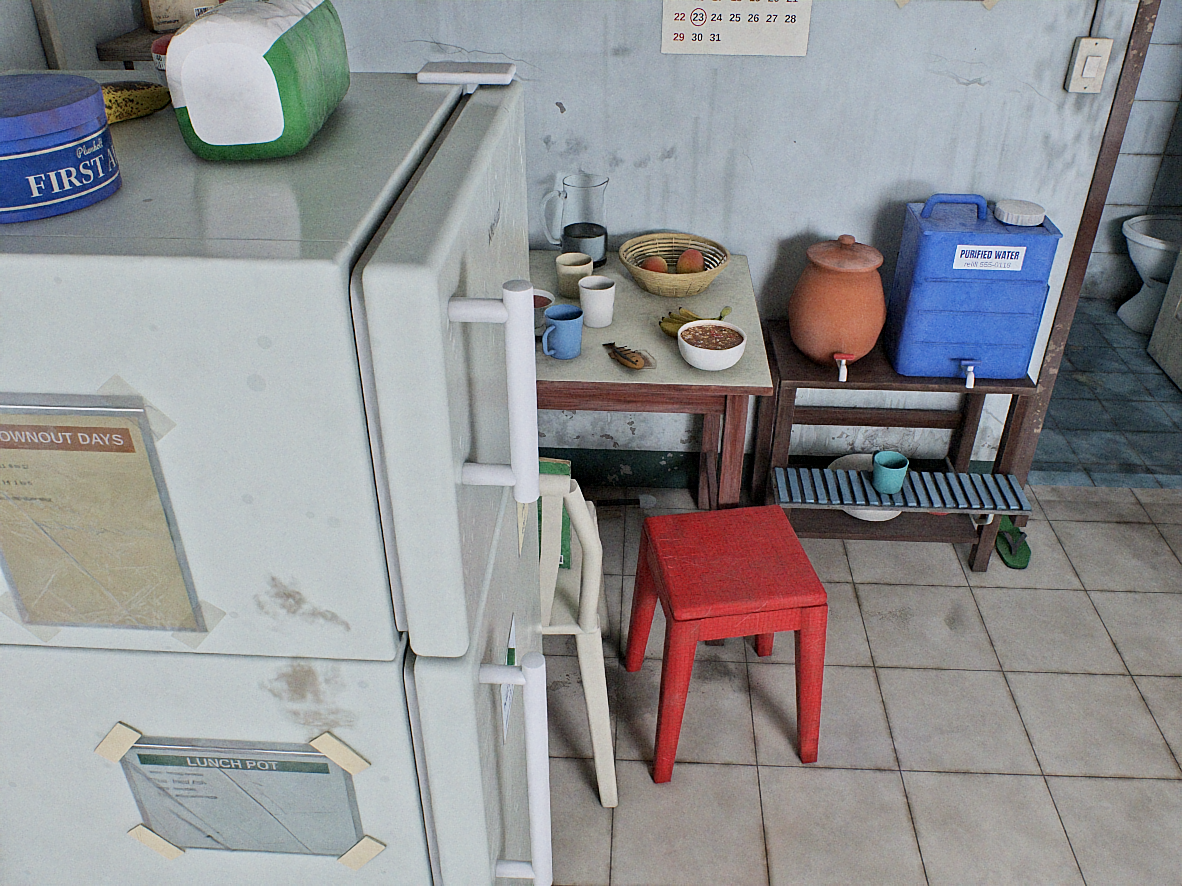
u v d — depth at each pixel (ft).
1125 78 7.409
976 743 7.073
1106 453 10.236
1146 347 12.240
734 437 6.818
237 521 2.581
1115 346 12.255
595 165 7.998
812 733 6.788
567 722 7.222
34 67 4.096
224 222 2.378
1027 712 7.315
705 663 7.723
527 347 2.402
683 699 6.431
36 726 3.063
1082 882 6.152
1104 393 11.276
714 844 6.381
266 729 3.016
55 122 2.326
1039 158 7.797
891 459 7.901
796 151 7.862
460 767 3.067
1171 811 6.588
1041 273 7.265
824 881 6.162
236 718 2.995
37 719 3.045
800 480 8.011
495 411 3.213
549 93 7.708
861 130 7.749
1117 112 7.545
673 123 7.789
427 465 2.457
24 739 3.100
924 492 7.839
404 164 2.777
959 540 8.493
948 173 7.897
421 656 2.887
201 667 2.883
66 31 4.315
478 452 2.889
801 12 7.292
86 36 4.474
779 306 8.590
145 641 2.836
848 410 9.009
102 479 2.521
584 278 7.132
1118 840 6.403
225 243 2.265
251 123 2.695
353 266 2.303
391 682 2.878
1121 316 12.905
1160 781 6.793
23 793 3.250
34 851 3.425
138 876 3.473
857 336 7.594
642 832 6.454
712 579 6.303
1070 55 7.372
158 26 4.764
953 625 8.089
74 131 2.379
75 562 2.678
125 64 4.810
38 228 2.344
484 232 2.873
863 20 7.314
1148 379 11.559
